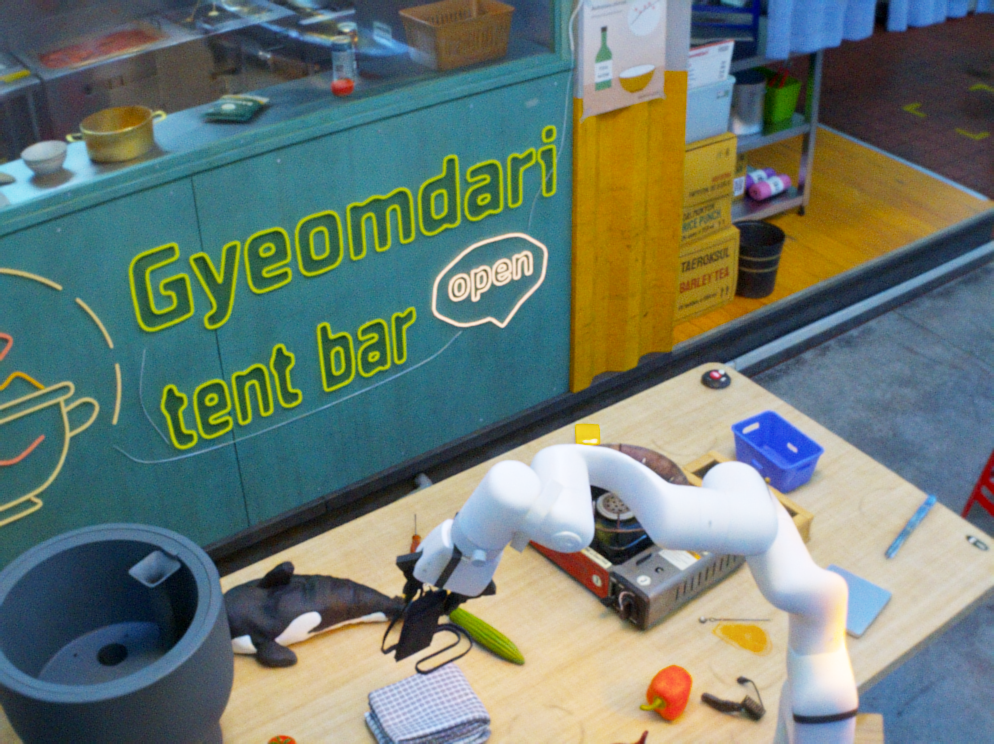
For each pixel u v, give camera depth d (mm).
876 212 4637
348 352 3140
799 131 4367
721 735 1963
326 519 3399
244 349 2951
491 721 2022
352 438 3291
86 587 1973
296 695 2090
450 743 1952
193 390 2923
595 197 3351
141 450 2920
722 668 2088
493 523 1492
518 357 3501
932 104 6361
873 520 2386
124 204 2581
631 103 3240
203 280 2790
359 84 2977
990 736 2794
